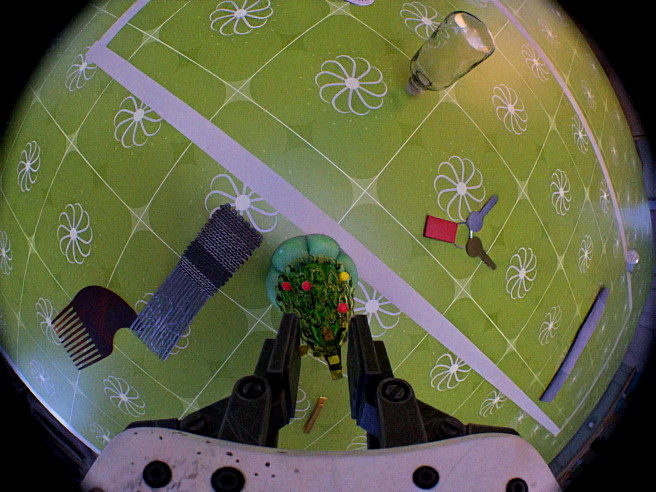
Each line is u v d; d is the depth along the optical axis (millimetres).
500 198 223
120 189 177
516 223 231
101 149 167
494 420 282
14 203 148
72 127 155
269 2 165
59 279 175
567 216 245
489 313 242
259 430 53
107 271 184
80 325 185
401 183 208
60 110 147
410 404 62
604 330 319
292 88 185
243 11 164
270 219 199
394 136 201
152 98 168
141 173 178
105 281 185
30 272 165
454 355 243
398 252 216
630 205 286
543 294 254
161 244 190
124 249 185
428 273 223
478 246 222
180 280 192
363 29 182
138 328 193
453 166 212
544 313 260
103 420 203
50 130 148
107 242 181
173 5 149
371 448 65
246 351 212
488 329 245
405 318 227
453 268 226
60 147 155
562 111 223
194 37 163
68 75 140
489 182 219
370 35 184
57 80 137
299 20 173
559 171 233
